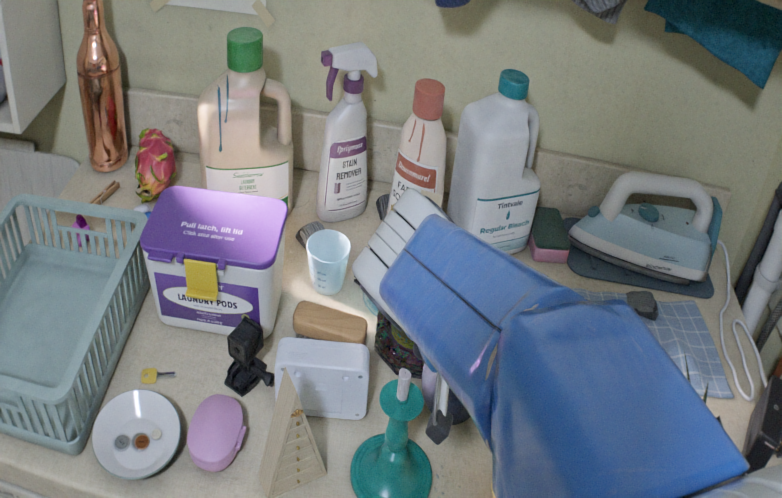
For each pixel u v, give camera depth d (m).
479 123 0.948
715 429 0.194
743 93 1.034
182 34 1.070
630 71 1.041
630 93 1.062
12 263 0.868
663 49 1.013
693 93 1.047
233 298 0.831
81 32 1.074
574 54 1.037
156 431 0.739
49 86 1.061
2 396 0.735
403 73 1.083
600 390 0.208
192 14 1.050
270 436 0.697
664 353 0.227
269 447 0.700
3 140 1.180
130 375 0.803
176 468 0.719
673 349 0.951
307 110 1.123
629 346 0.228
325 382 0.768
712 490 0.175
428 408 0.802
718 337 0.989
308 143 1.146
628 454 0.185
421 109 0.907
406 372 0.664
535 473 0.210
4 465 0.680
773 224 1.011
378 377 0.861
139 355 0.829
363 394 0.780
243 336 0.788
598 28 1.009
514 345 0.232
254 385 0.818
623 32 1.007
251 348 0.794
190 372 0.823
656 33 1.000
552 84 1.069
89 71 0.994
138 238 0.837
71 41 1.084
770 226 1.015
